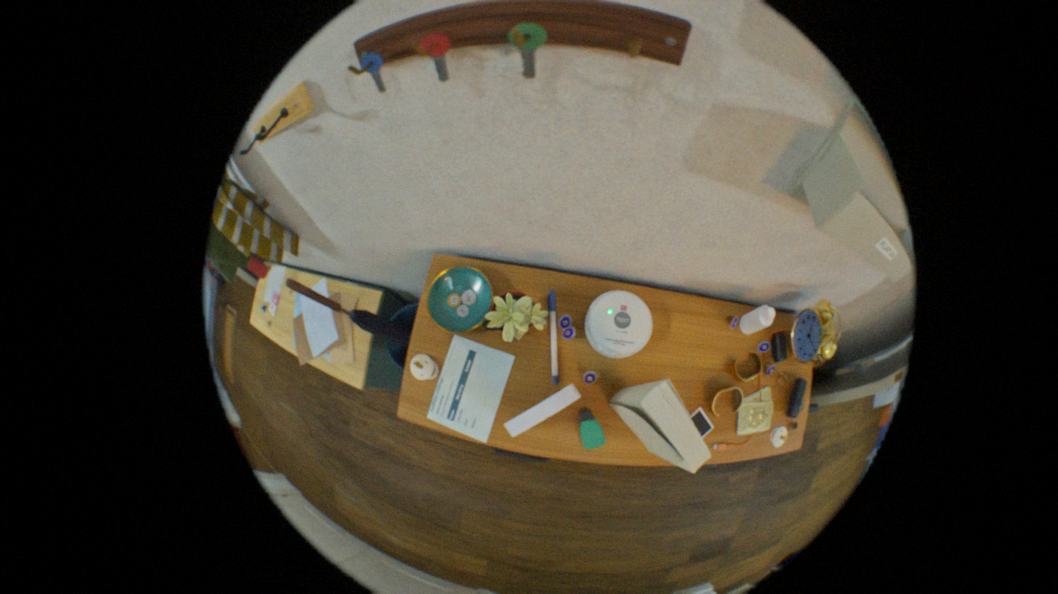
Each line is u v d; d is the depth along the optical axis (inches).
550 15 5.11
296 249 22.53
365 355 31.66
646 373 18.86
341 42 4.70
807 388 18.16
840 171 5.76
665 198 12.90
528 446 17.30
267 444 37.65
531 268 20.93
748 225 12.99
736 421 17.68
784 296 19.39
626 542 39.13
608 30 5.40
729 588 28.19
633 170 11.65
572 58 7.04
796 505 37.34
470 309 19.73
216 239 11.42
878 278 11.71
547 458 19.83
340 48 5.02
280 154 10.49
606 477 43.91
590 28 5.43
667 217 14.23
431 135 10.93
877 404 40.22
